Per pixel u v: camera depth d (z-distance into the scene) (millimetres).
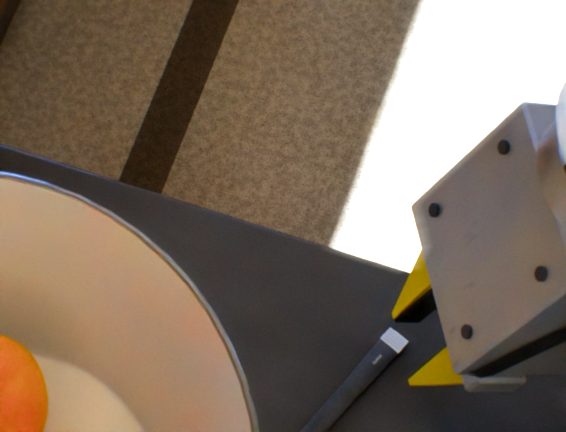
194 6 1855
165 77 1829
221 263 852
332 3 1841
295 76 1816
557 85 1786
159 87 1825
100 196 870
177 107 1815
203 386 745
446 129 1780
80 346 814
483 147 656
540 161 619
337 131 1790
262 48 1830
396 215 1752
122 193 869
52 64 1846
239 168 1785
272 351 834
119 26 1855
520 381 691
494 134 651
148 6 1860
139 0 1863
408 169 1768
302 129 1794
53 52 1851
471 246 660
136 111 1818
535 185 627
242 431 709
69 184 874
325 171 1776
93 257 763
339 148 1783
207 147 1797
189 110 1813
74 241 762
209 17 1849
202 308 719
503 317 640
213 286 848
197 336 734
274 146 1790
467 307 661
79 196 740
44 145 1814
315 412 821
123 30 1853
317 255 849
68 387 825
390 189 1762
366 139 1784
